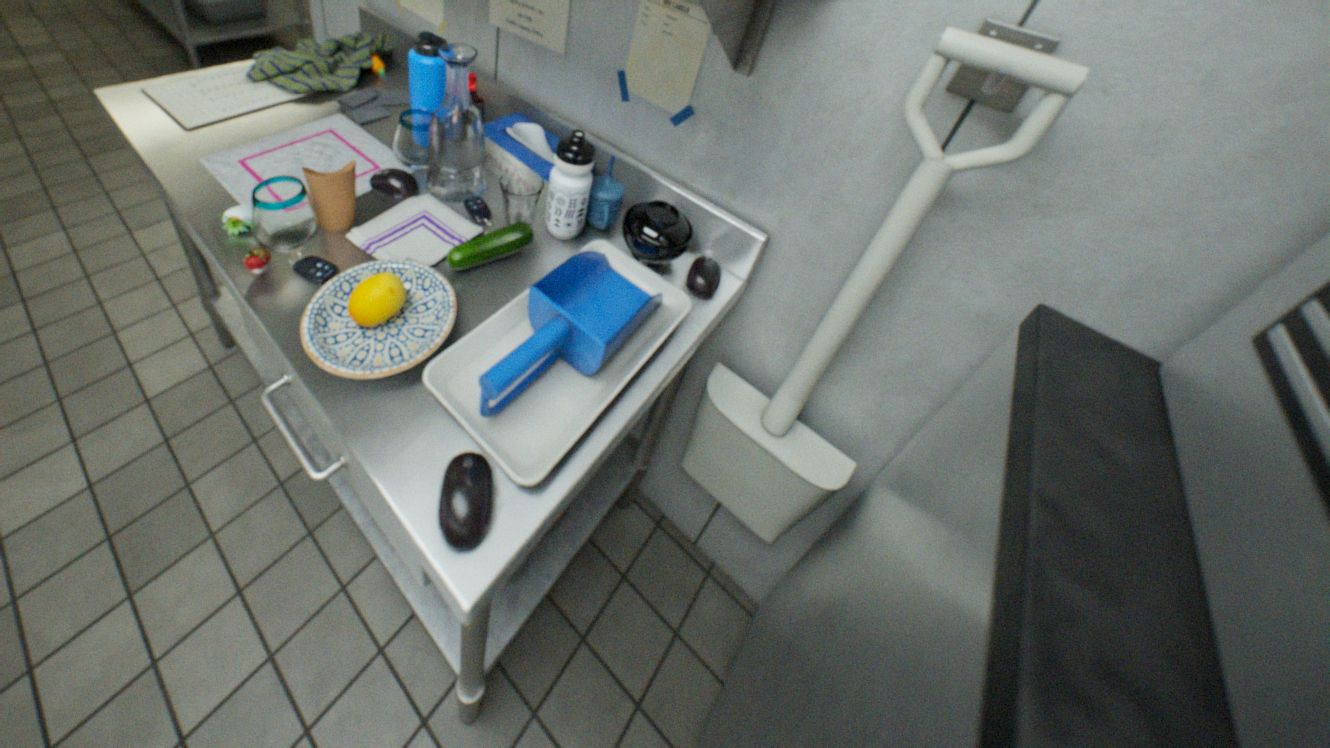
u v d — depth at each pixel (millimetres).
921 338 756
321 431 703
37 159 2152
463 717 967
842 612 630
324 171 979
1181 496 413
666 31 854
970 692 337
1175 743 288
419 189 979
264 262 739
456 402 636
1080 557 363
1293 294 419
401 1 1344
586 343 662
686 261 921
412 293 767
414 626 1118
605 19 934
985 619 364
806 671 633
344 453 601
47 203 1961
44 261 1746
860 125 709
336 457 696
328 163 1001
